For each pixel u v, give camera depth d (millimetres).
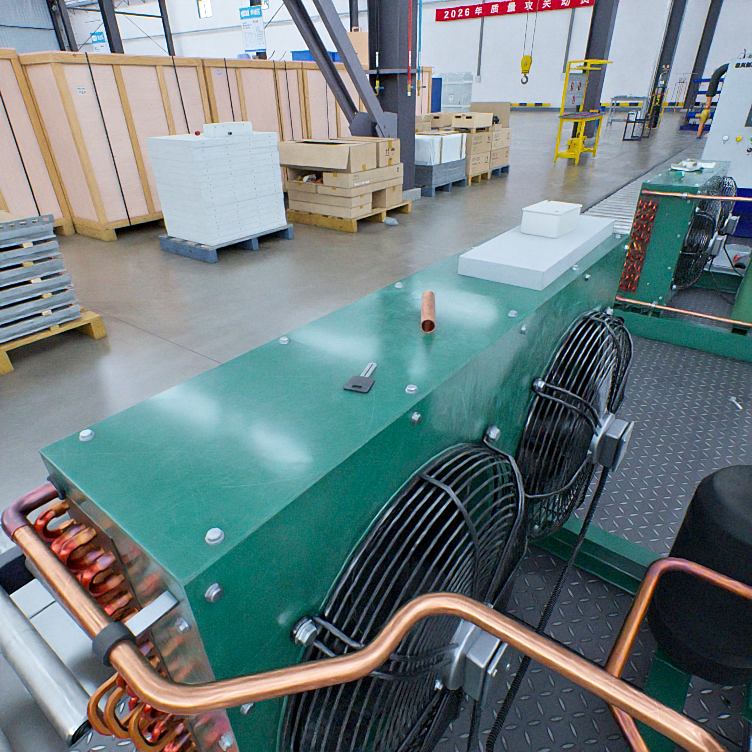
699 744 226
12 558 1101
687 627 675
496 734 608
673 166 2027
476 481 647
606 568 1030
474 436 543
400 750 426
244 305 3063
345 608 635
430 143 5723
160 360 2452
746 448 1374
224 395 425
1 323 2305
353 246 4170
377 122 4939
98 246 4297
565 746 764
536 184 6611
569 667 255
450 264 725
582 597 984
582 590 997
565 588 1002
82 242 4421
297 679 247
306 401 414
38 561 304
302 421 390
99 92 4043
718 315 2156
